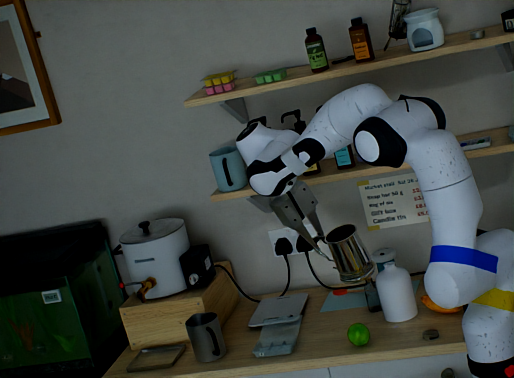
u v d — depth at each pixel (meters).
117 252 3.222
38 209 3.532
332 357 2.834
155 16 3.219
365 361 2.812
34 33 3.335
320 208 3.275
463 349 2.730
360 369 2.837
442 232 2.283
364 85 2.387
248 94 3.023
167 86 3.279
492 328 2.316
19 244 3.461
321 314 3.122
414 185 3.173
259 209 3.328
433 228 2.309
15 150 3.485
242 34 3.167
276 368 2.887
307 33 2.961
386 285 2.910
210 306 3.158
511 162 3.080
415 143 2.283
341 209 3.258
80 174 3.451
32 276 3.195
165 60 3.254
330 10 3.077
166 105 3.299
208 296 3.157
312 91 3.166
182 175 3.359
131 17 3.239
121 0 3.231
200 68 3.233
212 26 3.183
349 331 2.832
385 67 2.900
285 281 3.382
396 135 2.275
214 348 2.997
